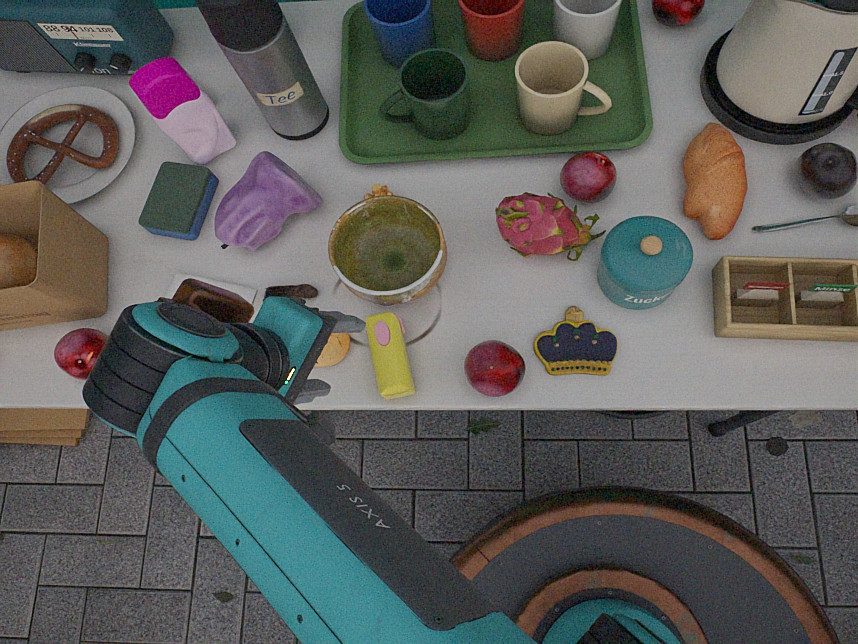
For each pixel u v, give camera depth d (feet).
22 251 2.738
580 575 3.242
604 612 2.985
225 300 2.125
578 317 2.715
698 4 2.970
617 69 3.064
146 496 5.150
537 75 2.941
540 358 2.672
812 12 2.317
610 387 2.640
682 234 2.506
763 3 2.468
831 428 4.877
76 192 3.061
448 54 2.808
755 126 2.867
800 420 4.905
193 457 1.357
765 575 3.319
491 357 2.513
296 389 2.082
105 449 5.295
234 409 1.416
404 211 2.803
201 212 2.976
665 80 3.037
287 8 3.344
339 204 2.986
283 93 2.758
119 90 3.280
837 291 2.480
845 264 2.559
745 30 2.618
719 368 2.626
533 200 2.599
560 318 2.742
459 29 3.205
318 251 2.926
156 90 2.620
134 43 3.015
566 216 2.656
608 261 2.503
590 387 2.647
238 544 1.255
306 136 3.072
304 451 1.379
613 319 2.722
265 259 2.936
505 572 3.422
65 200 3.049
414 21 2.862
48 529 5.137
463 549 3.537
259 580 1.221
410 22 2.859
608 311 2.734
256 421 1.401
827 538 4.653
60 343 2.689
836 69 2.507
